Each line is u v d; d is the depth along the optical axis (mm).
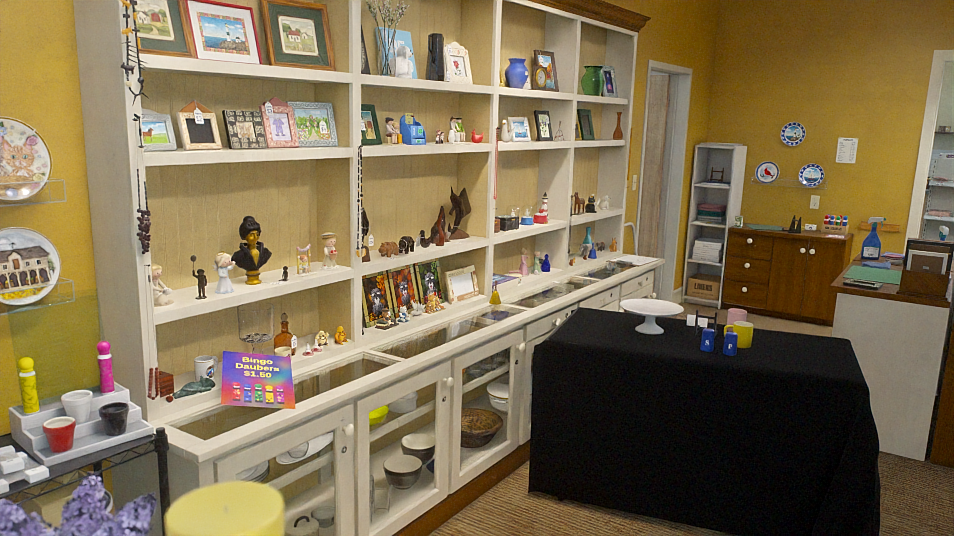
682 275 6831
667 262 6572
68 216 2040
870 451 2645
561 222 4114
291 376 2360
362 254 2735
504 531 2989
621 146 4800
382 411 2753
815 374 2750
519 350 3342
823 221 6431
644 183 6537
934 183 7239
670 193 6458
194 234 2372
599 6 4051
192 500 705
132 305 2045
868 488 2675
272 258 2659
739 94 6652
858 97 6133
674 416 2941
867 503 2687
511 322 3228
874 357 3782
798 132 6417
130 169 1948
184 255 2352
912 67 5889
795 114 6420
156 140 2090
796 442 2789
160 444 1942
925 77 5852
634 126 5364
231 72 2168
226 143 2427
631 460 3041
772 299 6348
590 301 3993
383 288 3068
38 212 1972
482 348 3111
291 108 2494
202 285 2234
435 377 2846
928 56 5819
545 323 3575
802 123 6401
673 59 5847
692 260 6731
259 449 2138
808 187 6377
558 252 4242
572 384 3073
